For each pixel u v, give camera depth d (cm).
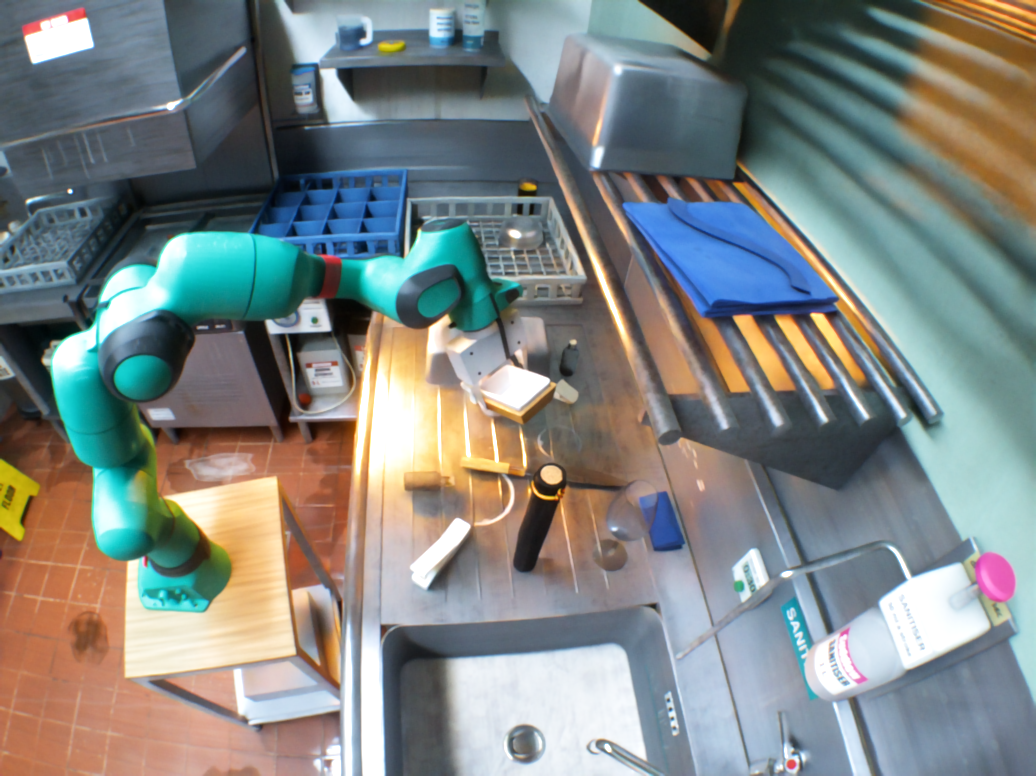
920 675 42.8
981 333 39.2
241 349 167.9
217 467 200.3
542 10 155.6
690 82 62.0
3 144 90.1
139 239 175.0
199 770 121.6
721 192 89.5
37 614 142.4
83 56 86.3
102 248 157.7
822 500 65.4
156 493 71.4
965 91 35.9
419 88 173.4
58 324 222.2
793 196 68.6
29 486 172.5
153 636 83.6
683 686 80.9
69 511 174.5
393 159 191.0
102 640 143.0
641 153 68.7
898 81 44.4
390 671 89.1
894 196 49.0
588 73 68.3
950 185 40.7
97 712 125.5
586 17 158.5
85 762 112.9
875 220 52.8
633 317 46.8
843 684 46.3
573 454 114.7
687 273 49.5
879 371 45.3
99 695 129.6
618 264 140.2
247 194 186.7
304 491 197.8
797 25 59.5
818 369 66.4
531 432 117.9
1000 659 33.9
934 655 34.3
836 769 50.5
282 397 206.5
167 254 50.7
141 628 84.1
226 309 56.2
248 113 162.2
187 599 87.2
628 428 120.4
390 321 139.7
